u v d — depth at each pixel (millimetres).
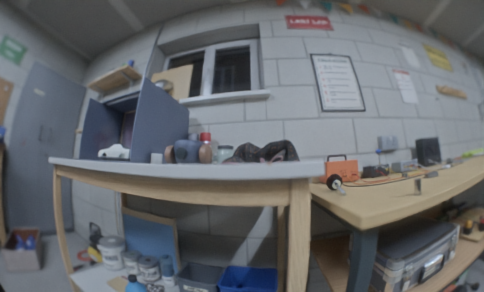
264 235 772
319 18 1012
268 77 952
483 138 527
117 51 1316
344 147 809
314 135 846
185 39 1189
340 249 544
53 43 768
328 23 991
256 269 613
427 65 809
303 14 1045
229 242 786
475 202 453
